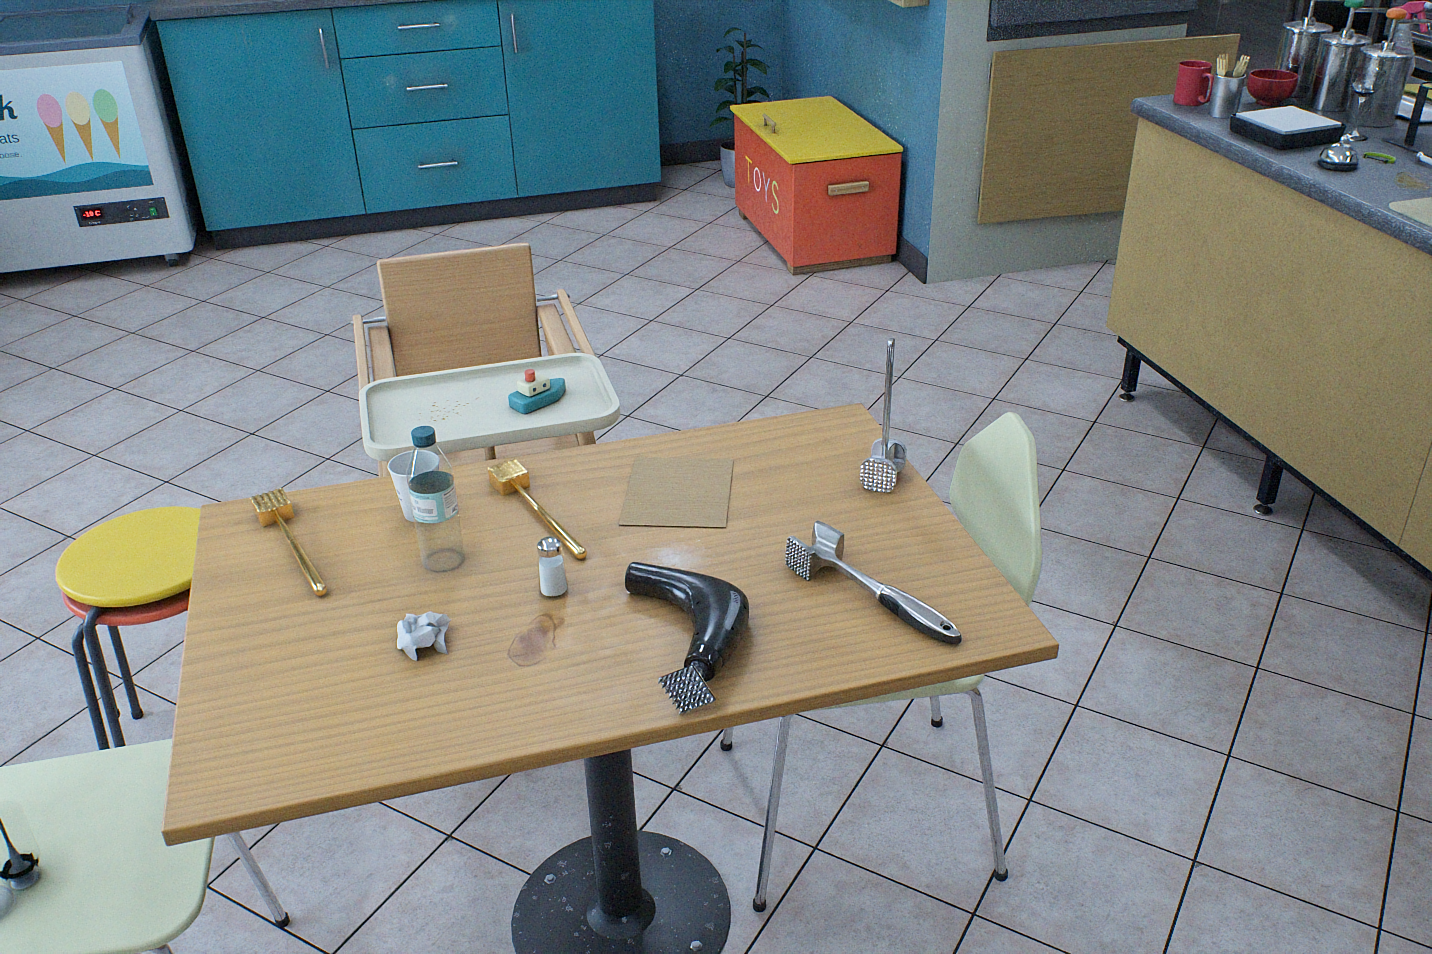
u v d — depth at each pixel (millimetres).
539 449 2433
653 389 3862
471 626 1683
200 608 1728
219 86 4583
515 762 1473
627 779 1981
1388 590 2929
